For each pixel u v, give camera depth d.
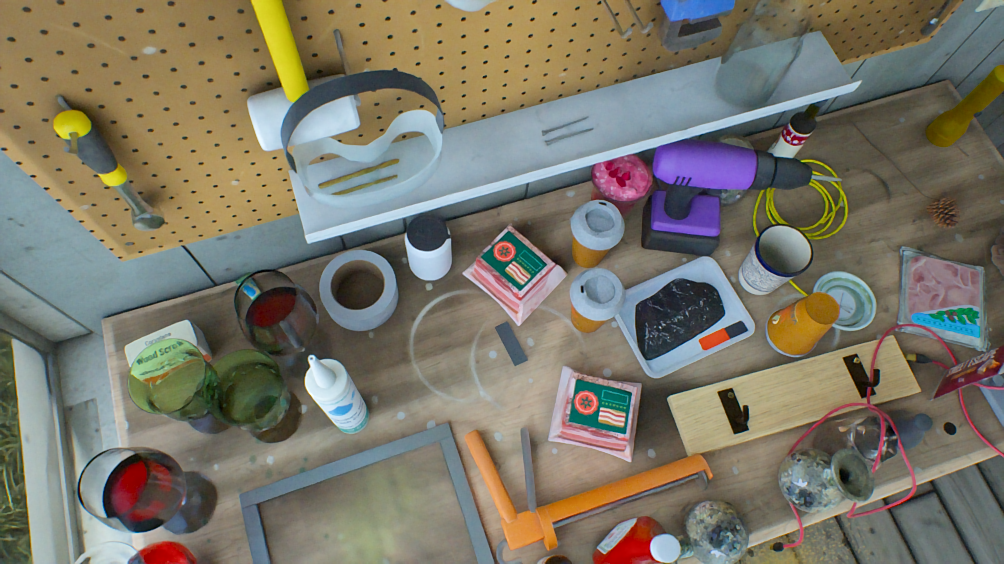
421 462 1.035
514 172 0.888
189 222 0.913
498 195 1.171
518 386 1.081
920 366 1.109
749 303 1.141
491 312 1.124
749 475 1.041
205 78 0.701
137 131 0.737
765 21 0.923
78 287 1.013
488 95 0.875
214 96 0.727
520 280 1.081
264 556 0.973
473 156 0.895
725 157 0.962
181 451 1.031
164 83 0.690
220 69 0.697
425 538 0.988
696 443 1.037
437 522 1.005
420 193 0.873
